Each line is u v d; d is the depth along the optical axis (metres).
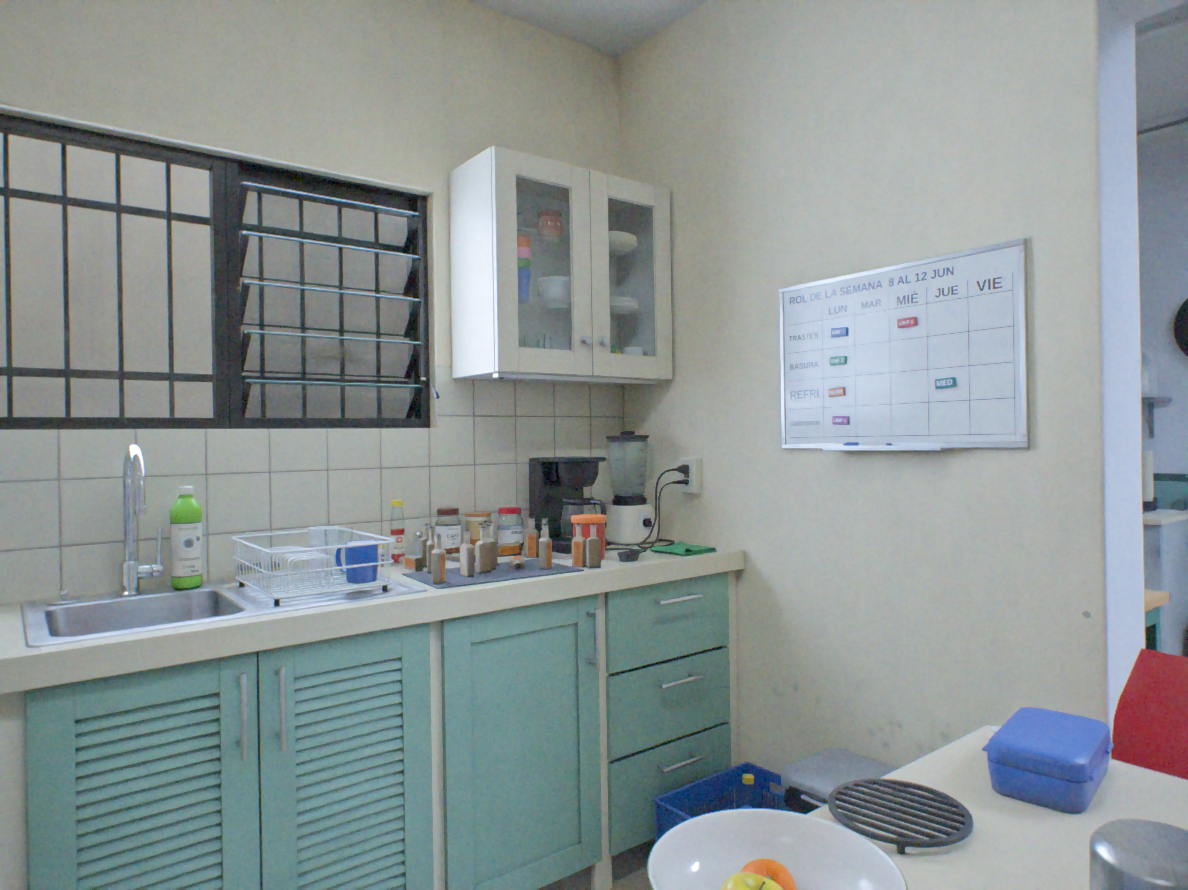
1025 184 1.770
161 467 1.977
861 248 2.108
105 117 1.909
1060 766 1.040
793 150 2.283
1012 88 1.790
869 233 2.088
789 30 2.290
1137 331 1.778
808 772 1.967
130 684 1.440
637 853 2.243
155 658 1.448
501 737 1.934
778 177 2.329
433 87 2.451
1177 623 3.563
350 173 2.285
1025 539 1.782
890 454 2.049
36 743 1.353
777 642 2.357
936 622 1.955
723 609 2.418
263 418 2.176
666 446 2.735
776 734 2.364
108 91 1.914
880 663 2.081
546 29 2.711
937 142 1.934
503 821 1.935
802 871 0.842
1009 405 1.795
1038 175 1.748
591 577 2.077
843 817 1.003
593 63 2.846
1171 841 0.466
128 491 1.843
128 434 1.933
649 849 2.271
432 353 2.474
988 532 1.849
